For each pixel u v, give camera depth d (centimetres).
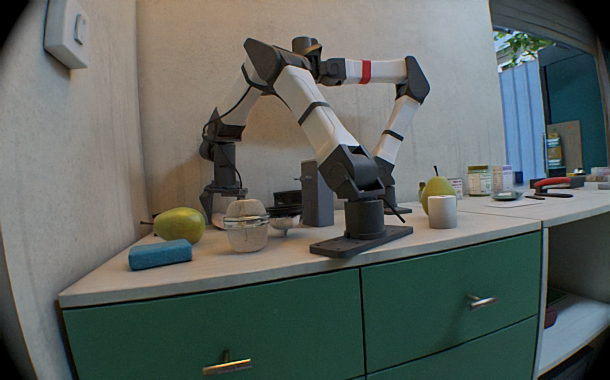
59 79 36.7
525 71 312.8
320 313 39.6
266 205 90.5
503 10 131.8
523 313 50.4
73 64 38.2
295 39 77.2
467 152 110.3
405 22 101.5
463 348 46.7
